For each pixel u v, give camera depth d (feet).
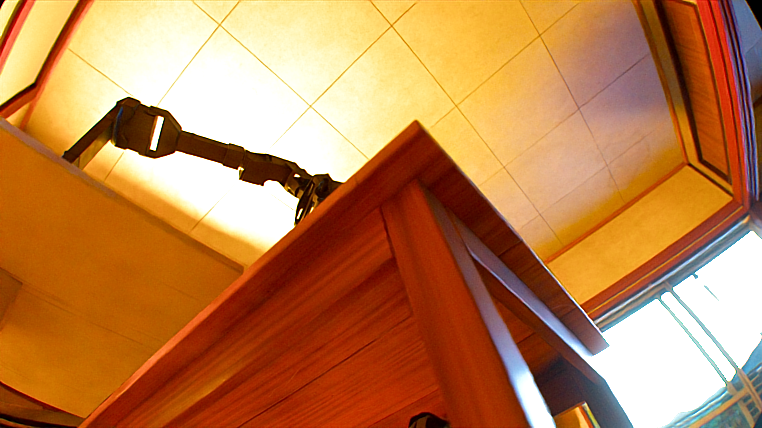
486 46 6.504
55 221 0.982
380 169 1.105
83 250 1.058
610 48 6.825
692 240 7.869
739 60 4.921
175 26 5.510
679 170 8.977
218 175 7.232
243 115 6.592
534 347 1.914
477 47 6.493
